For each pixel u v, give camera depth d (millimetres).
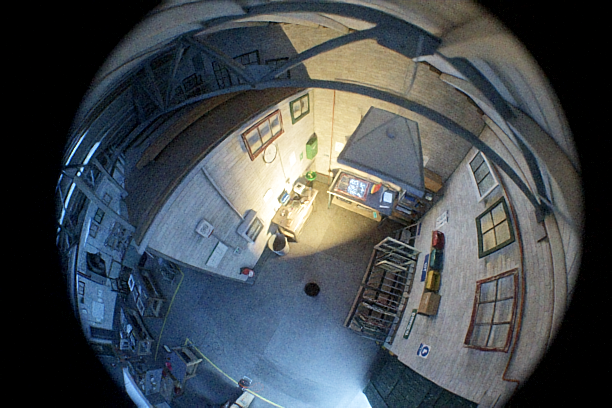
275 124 2078
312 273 3581
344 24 926
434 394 550
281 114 1918
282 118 2152
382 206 3475
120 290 1793
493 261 893
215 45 1540
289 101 2069
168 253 1081
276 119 2039
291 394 1861
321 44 449
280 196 3267
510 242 653
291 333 2815
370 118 1219
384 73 1651
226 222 1953
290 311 3097
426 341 1316
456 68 272
